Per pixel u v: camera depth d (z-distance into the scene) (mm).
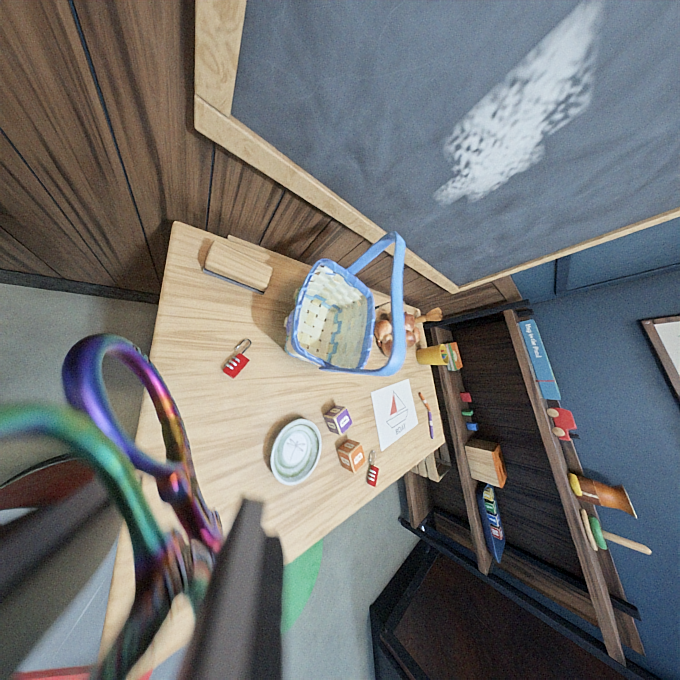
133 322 585
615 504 653
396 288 211
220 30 137
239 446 267
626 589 679
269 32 145
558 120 210
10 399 428
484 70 171
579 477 731
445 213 328
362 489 389
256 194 280
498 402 1005
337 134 209
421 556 1099
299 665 658
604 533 644
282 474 282
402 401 553
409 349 657
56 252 368
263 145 208
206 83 161
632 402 702
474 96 187
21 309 463
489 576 781
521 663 671
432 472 1014
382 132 210
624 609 662
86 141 207
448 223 352
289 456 301
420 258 457
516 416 945
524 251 459
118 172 239
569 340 834
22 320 461
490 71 171
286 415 321
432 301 791
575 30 153
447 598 873
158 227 326
